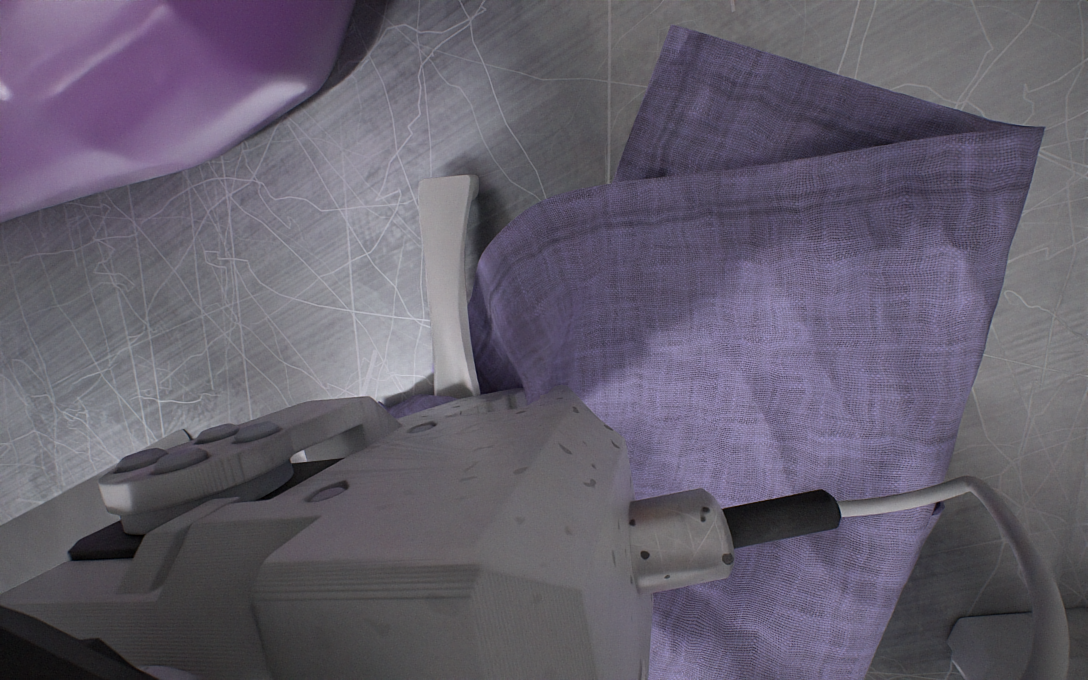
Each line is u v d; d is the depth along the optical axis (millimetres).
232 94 123
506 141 145
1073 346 115
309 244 169
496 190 148
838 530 114
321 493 53
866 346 115
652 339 138
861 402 115
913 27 115
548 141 142
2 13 100
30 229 205
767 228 126
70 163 133
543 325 124
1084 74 108
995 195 102
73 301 204
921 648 132
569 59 137
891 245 111
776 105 124
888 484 111
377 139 156
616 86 135
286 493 54
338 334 170
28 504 230
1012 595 125
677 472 138
